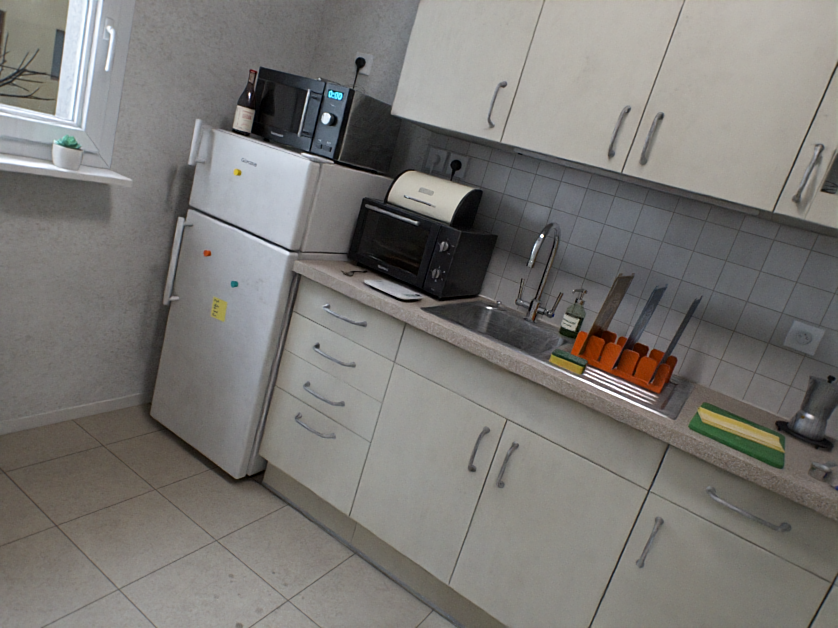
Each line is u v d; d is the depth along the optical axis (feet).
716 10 4.943
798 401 5.690
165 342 7.502
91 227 6.757
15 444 6.659
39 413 7.055
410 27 7.693
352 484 6.264
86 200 6.595
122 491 6.417
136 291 7.562
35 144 5.956
